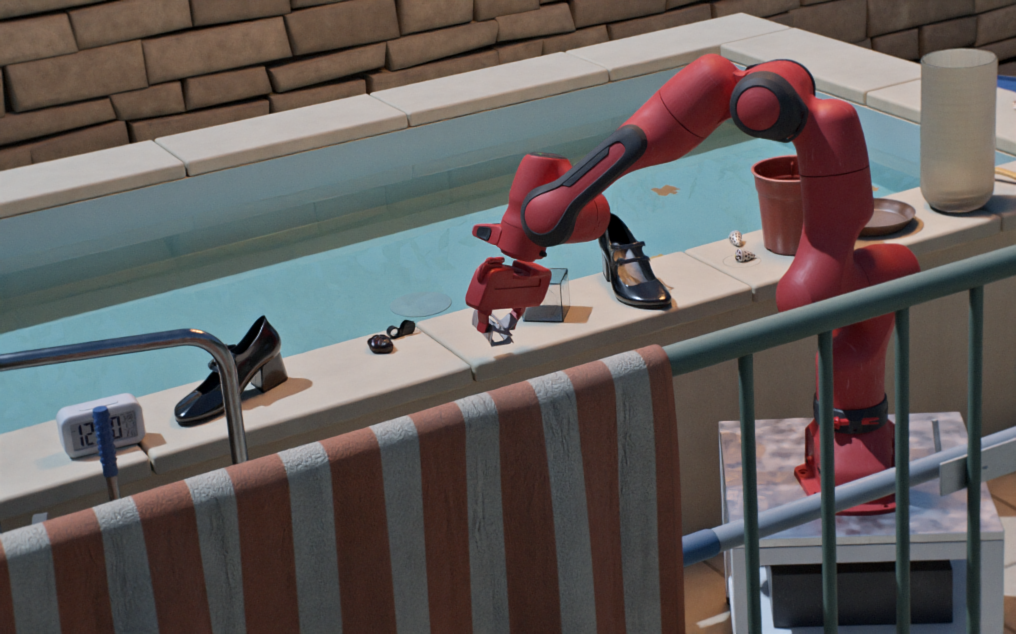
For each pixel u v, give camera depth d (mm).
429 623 1862
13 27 5129
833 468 2066
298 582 1782
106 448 2383
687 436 3725
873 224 3889
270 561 1762
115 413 3191
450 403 1827
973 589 2220
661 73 5234
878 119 4741
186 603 1718
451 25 5757
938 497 3170
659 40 5380
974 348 2110
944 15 6559
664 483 1947
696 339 1937
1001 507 3866
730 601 3383
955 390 4015
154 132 5390
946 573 3177
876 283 3107
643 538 1963
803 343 3790
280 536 1757
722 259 3793
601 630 1952
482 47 5856
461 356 3465
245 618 1773
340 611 1809
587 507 1900
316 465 1754
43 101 5222
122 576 1695
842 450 3161
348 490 1774
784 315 1975
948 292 2055
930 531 3070
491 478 1852
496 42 5873
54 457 3204
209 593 1736
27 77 5185
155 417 3318
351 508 1780
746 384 1976
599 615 1944
